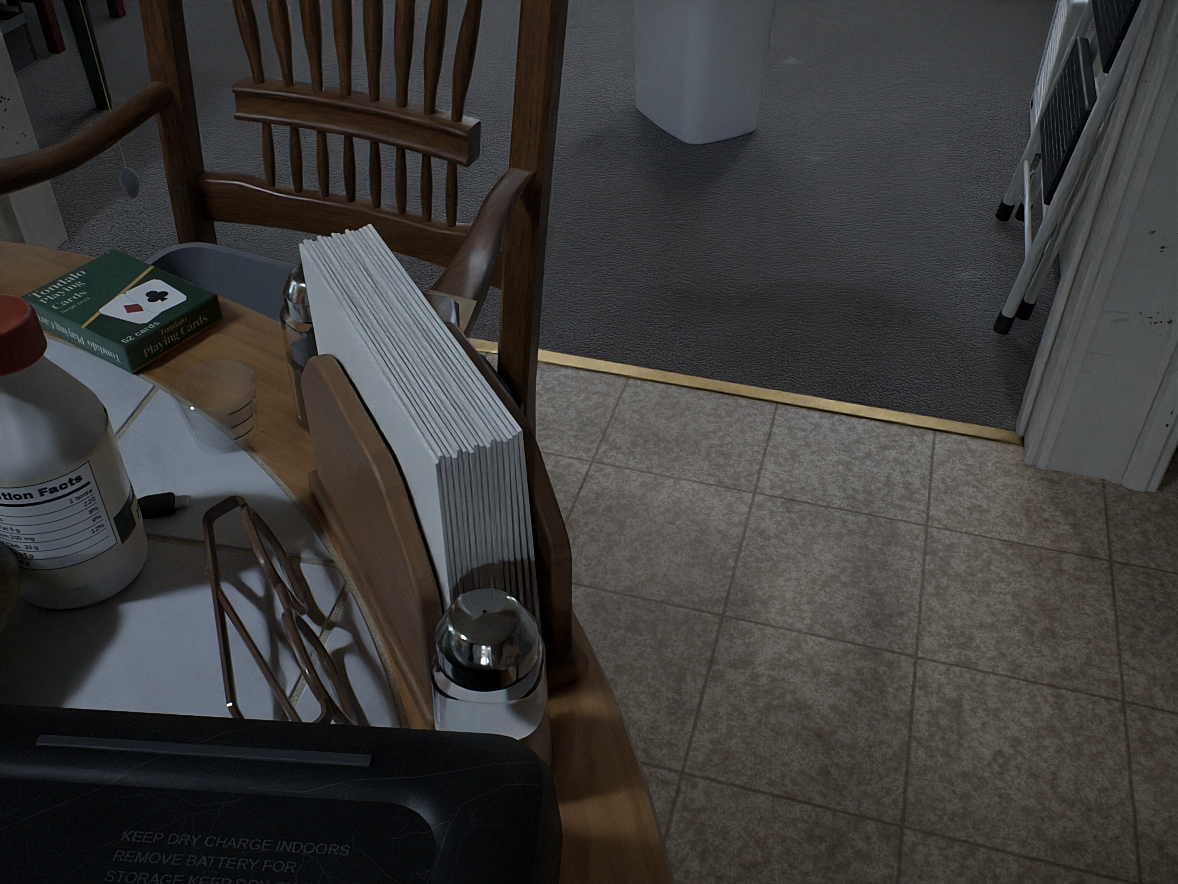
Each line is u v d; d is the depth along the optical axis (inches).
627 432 70.40
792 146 101.39
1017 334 78.96
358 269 17.88
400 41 40.59
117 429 23.16
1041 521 64.58
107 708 17.87
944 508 65.35
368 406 17.27
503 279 41.89
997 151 100.94
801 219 91.22
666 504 65.43
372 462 16.19
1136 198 56.58
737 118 101.32
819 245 88.09
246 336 25.71
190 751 13.14
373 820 12.66
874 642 57.69
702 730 53.51
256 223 46.36
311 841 12.46
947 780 51.53
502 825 12.50
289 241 87.93
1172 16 51.41
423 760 13.13
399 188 43.54
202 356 25.11
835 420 71.48
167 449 22.68
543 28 36.85
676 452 68.97
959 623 58.70
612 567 61.56
